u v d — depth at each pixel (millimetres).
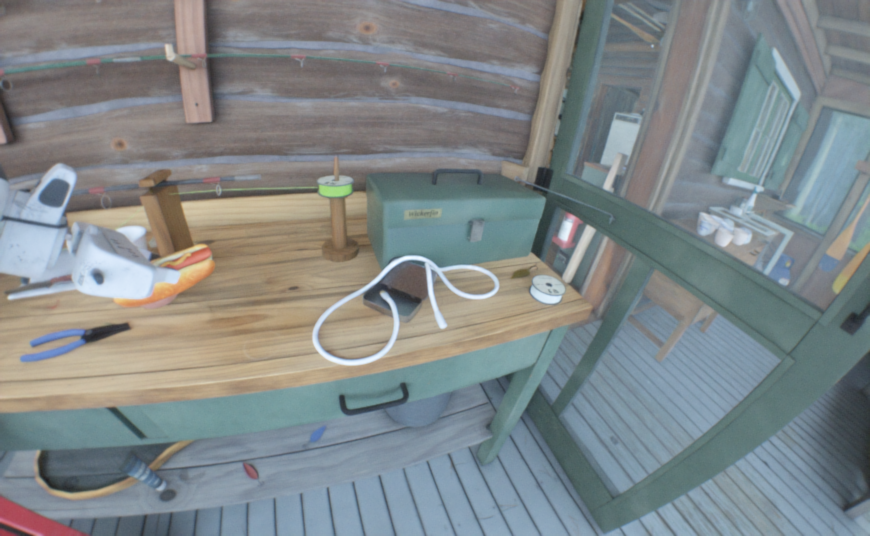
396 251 523
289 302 441
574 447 845
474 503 793
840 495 658
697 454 475
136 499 430
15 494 296
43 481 346
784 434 981
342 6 519
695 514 728
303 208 696
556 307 527
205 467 559
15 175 358
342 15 529
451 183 612
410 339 415
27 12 244
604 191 717
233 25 455
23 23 248
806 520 616
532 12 674
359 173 744
